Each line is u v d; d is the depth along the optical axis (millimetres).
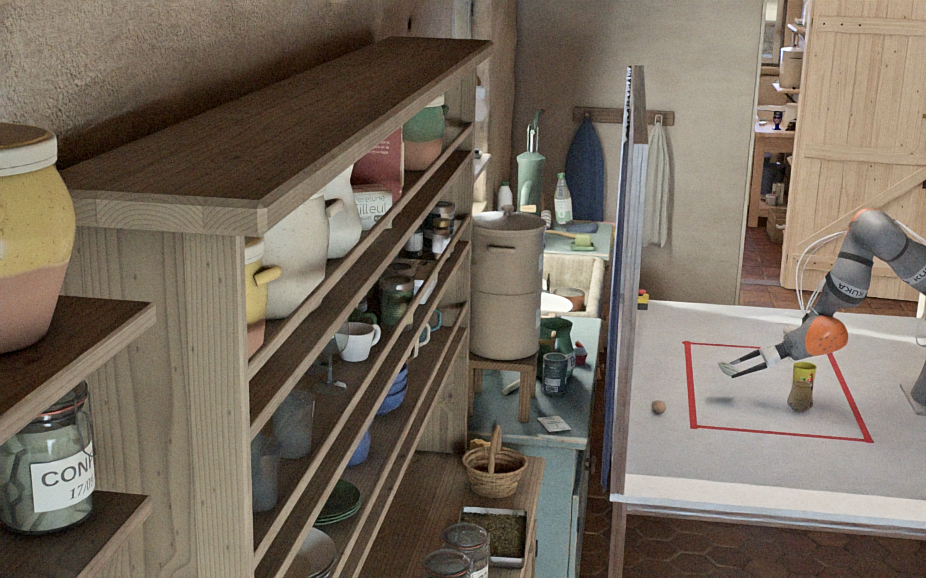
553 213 6705
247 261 1464
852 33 7521
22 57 1323
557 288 5226
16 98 1323
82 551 1159
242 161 1422
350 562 2018
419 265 2712
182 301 1297
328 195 2026
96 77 1495
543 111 5873
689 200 6568
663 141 6439
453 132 3072
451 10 4207
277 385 1489
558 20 6402
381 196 2247
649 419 3906
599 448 5523
